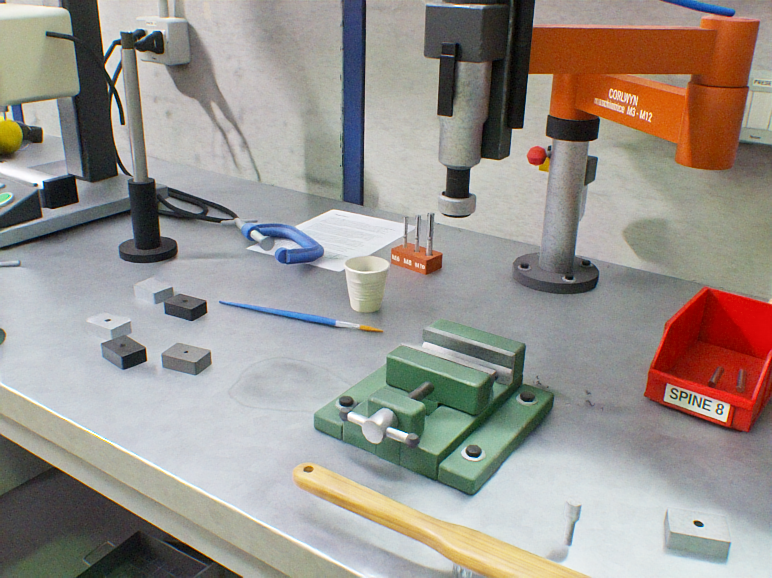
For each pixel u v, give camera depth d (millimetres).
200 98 1535
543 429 727
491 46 633
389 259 1129
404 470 663
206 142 1565
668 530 584
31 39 1142
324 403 760
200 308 931
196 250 1143
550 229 1035
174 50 1473
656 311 983
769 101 920
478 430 691
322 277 1059
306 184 1449
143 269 1069
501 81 671
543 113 1141
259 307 950
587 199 1145
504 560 516
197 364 801
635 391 796
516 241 1216
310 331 905
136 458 672
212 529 639
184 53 1494
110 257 1108
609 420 744
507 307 982
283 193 1429
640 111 831
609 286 1055
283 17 1355
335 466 666
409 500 627
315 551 571
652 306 997
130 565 1501
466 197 700
